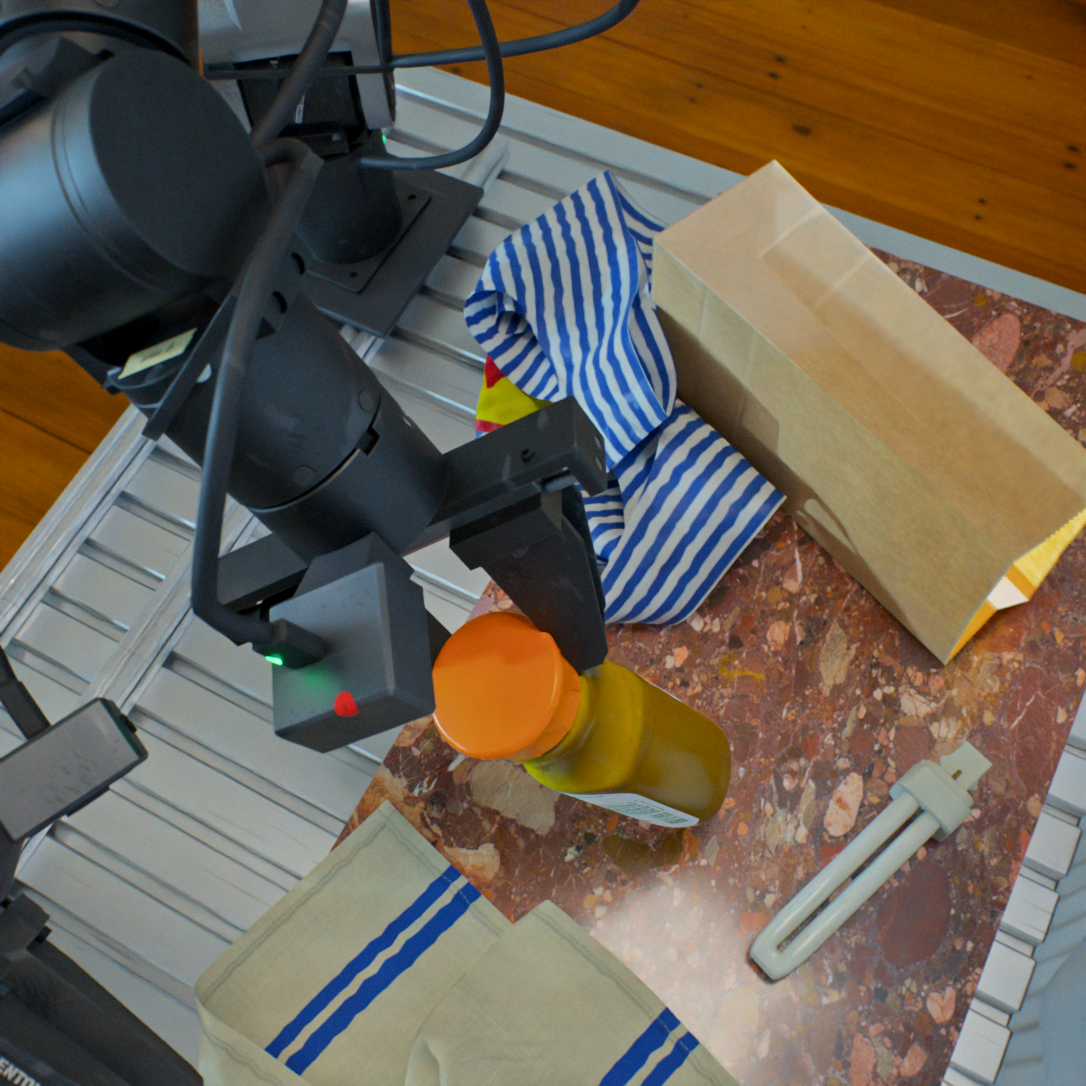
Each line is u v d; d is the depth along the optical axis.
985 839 0.613
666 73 1.892
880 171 1.779
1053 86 1.828
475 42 1.949
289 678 0.345
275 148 0.332
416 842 0.630
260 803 0.647
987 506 0.565
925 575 0.600
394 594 0.344
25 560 0.698
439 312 0.778
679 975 0.595
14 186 0.290
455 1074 0.546
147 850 0.640
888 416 0.588
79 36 0.305
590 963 0.598
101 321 0.317
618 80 1.892
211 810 0.647
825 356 0.605
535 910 0.608
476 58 0.584
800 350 0.600
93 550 0.734
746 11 1.938
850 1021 0.581
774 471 0.678
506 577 0.401
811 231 0.629
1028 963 0.587
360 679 0.331
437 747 0.653
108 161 0.278
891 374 0.605
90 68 0.303
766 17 1.930
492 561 0.386
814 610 0.673
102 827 0.647
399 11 1.991
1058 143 1.780
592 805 0.634
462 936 0.609
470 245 0.800
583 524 0.414
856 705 0.648
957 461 0.586
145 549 0.718
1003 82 1.838
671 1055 0.578
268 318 0.315
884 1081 0.568
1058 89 1.825
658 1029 0.584
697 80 1.881
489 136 0.566
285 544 0.381
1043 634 0.658
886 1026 0.579
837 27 1.910
